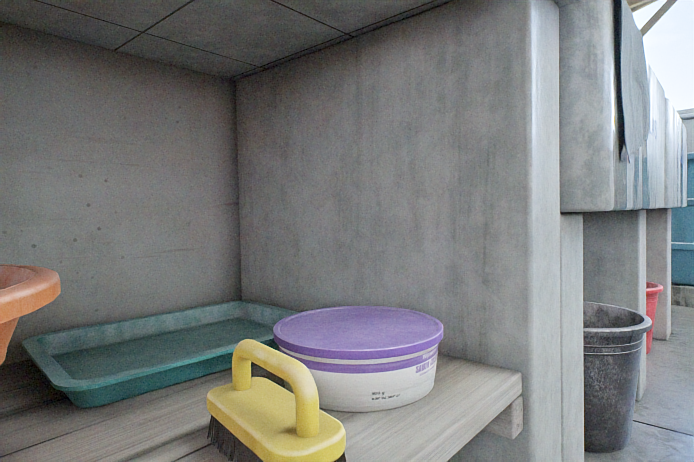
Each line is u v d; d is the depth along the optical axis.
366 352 0.381
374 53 0.604
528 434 0.484
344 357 0.382
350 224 0.644
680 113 3.156
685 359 1.438
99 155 0.665
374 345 0.398
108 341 0.607
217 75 0.796
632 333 0.860
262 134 0.772
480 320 0.516
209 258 0.806
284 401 0.327
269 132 0.759
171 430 0.368
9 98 0.583
